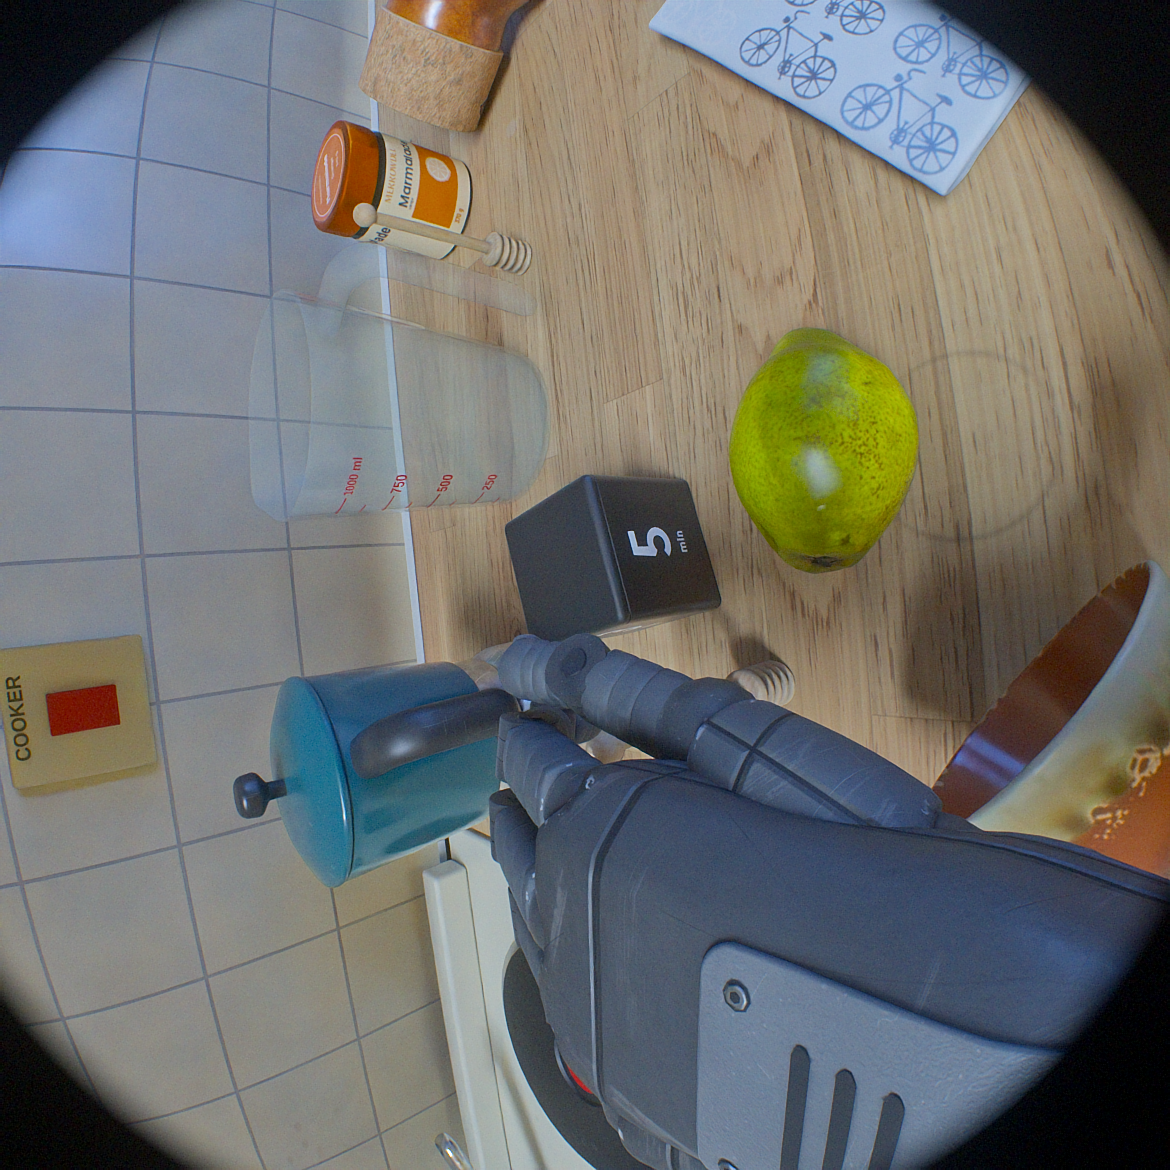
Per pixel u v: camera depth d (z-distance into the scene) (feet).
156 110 1.284
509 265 1.172
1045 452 0.579
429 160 1.248
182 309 1.334
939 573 0.674
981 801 0.563
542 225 1.153
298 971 1.394
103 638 1.174
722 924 0.208
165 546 1.293
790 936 0.192
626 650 1.073
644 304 0.977
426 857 1.644
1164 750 0.337
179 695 1.290
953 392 0.643
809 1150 0.167
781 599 0.835
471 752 0.883
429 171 1.243
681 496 0.917
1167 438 0.488
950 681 0.672
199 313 1.359
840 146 0.702
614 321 1.031
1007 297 0.587
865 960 0.172
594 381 1.081
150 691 1.253
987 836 0.193
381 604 1.615
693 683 0.321
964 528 0.649
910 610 0.703
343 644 1.541
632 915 0.236
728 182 0.833
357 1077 1.452
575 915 0.264
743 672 0.795
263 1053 1.314
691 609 0.864
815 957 0.183
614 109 0.982
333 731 0.772
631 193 0.974
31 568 1.121
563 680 0.378
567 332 1.124
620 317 1.020
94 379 1.211
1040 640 0.596
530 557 0.905
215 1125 1.209
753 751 0.259
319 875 0.829
